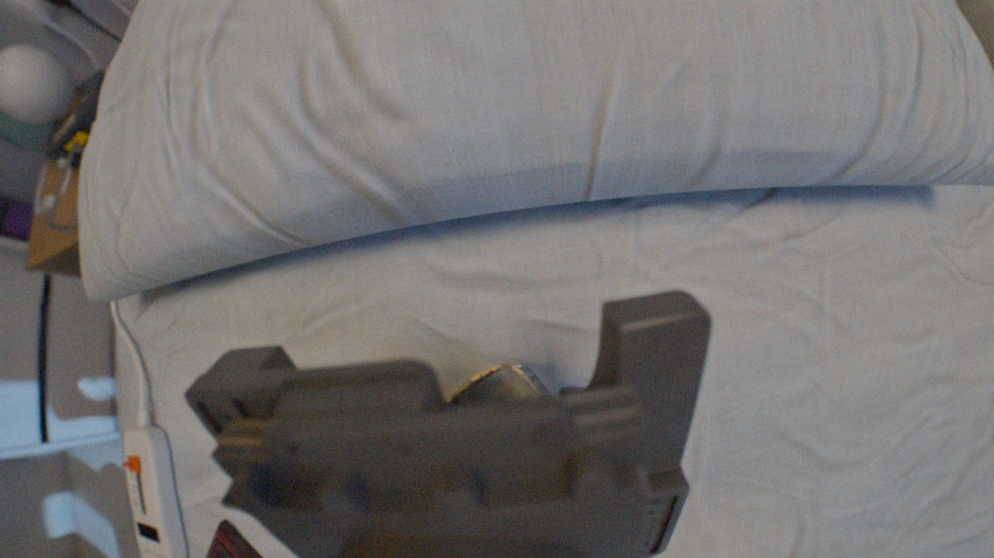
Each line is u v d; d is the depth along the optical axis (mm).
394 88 107
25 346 565
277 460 51
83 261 163
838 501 144
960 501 123
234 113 113
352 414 53
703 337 65
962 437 131
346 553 56
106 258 152
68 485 810
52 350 640
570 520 51
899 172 120
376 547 51
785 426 159
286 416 54
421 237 209
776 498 152
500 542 51
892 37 85
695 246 184
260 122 112
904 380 148
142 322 242
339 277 213
